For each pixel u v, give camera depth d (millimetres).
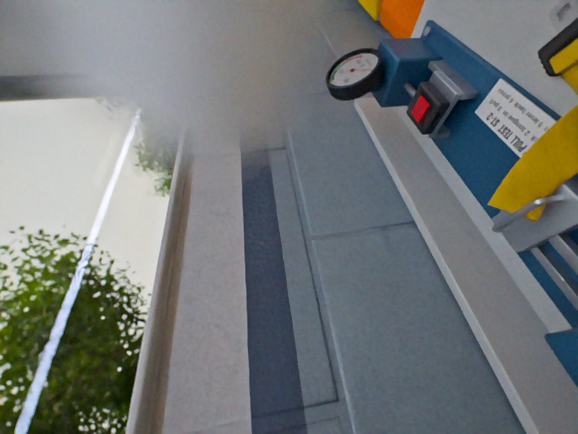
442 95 352
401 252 376
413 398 271
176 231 386
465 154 373
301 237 387
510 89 296
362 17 995
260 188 444
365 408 265
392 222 407
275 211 415
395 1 732
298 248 375
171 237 371
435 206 401
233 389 272
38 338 3132
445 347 302
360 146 519
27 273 3424
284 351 294
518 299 316
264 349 295
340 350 297
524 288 319
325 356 292
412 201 406
